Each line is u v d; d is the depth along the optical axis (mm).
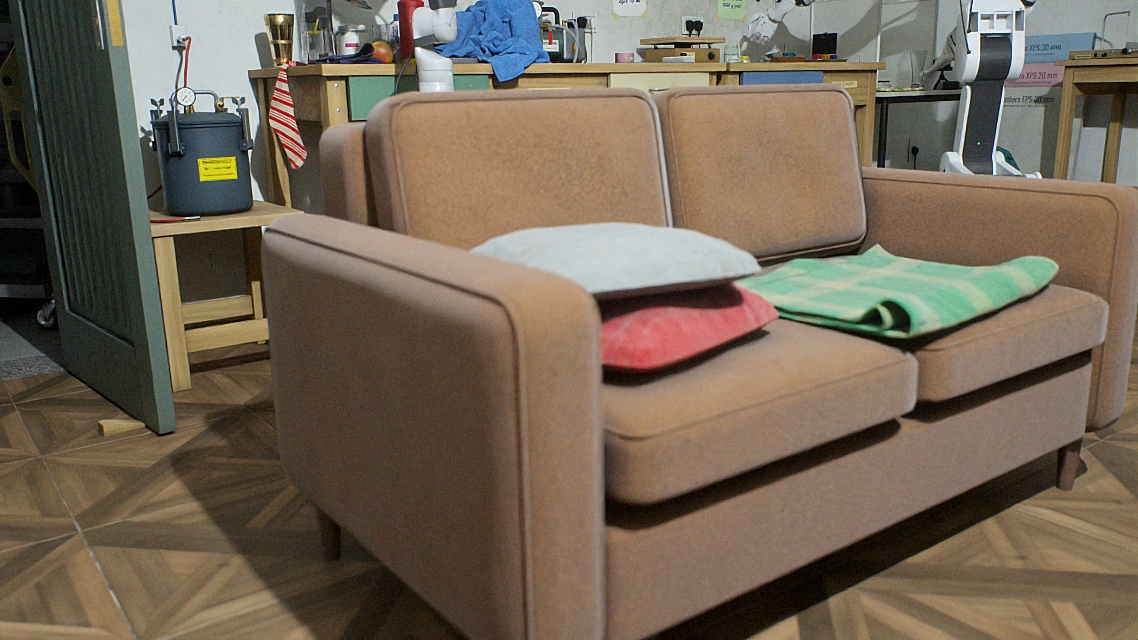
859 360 1287
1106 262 1686
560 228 1353
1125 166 4728
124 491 1950
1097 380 1737
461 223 1437
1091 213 1686
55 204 2623
